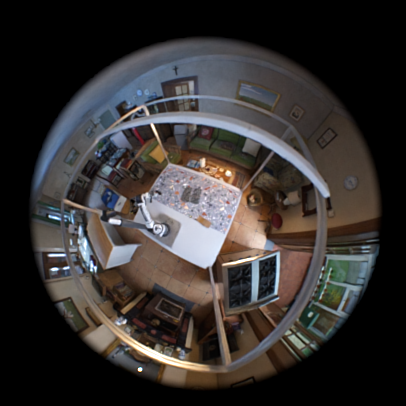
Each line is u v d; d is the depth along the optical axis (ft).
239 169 7.429
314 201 2.521
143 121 0.413
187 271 5.440
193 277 5.341
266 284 2.840
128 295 3.403
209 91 2.909
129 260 4.954
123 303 2.405
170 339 1.583
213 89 2.676
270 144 0.332
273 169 5.709
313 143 2.186
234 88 2.208
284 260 5.469
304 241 2.848
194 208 3.509
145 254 5.621
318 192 0.348
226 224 3.371
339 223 0.942
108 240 2.999
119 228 6.019
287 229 4.156
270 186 5.400
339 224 0.935
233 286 2.809
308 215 2.793
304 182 3.436
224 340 0.335
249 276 2.947
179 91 6.170
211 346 1.550
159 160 5.622
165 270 5.399
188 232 3.293
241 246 5.879
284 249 5.712
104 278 2.889
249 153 6.072
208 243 3.205
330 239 1.298
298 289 4.425
